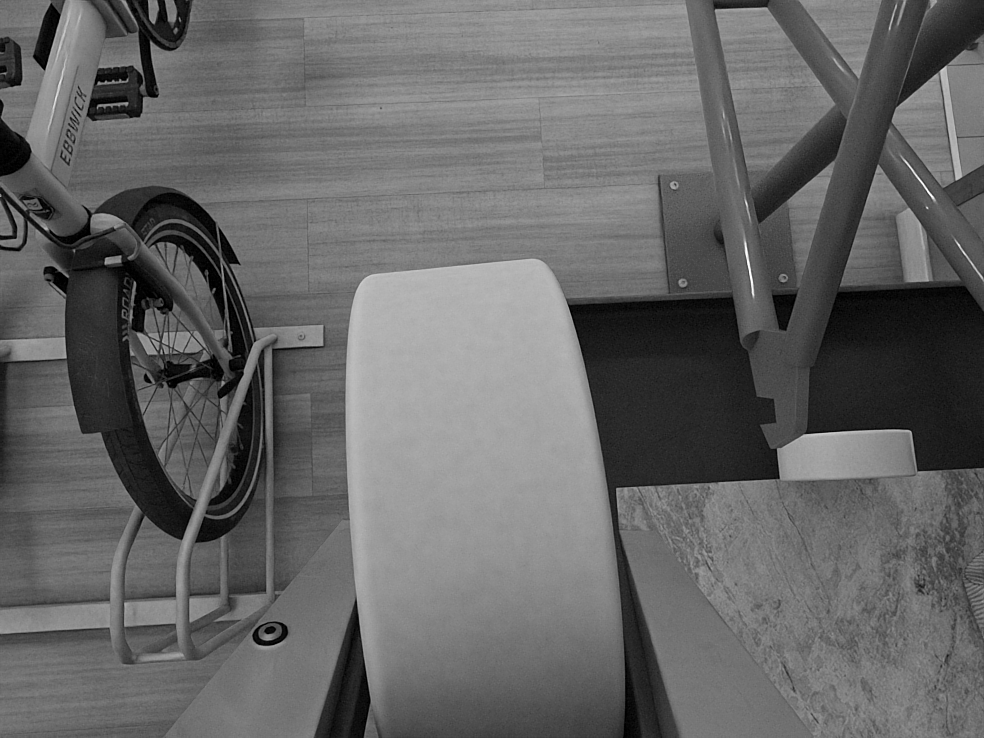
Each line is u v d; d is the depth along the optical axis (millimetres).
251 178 1348
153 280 856
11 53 1206
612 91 1386
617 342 445
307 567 87
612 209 1354
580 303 420
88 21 821
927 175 404
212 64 1377
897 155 417
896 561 430
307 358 1304
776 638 422
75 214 768
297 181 1349
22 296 1309
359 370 73
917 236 1297
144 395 1289
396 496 67
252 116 1364
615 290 1333
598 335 445
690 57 1399
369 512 66
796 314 302
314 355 1305
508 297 80
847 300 449
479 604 66
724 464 436
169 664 1228
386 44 1390
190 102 1366
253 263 1326
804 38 488
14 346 1290
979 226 1155
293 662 72
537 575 66
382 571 65
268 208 1341
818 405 442
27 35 1377
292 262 1328
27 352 1289
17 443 1273
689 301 428
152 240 951
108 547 1252
